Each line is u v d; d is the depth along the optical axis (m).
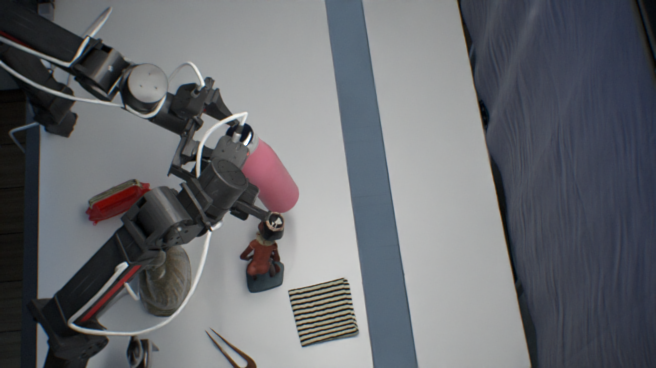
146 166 1.741
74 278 1.183
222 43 1.846
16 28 1.350
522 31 1.449
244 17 1.870
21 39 1.350
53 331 1.189
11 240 2.532
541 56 1.337
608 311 1.163
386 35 1.846
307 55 1.831
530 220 1.517
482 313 1.614
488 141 1.723
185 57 1.835
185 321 1.619
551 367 1.483
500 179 2.370
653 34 0.831
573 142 1.232
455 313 1.615
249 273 1.554
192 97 1.305
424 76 1.806
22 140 2.654
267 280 1.638
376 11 1.869
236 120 1.432
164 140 1.762
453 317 1.613
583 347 1.290
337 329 1.597
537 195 1.449
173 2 1.888
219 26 1.862
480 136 1.752
